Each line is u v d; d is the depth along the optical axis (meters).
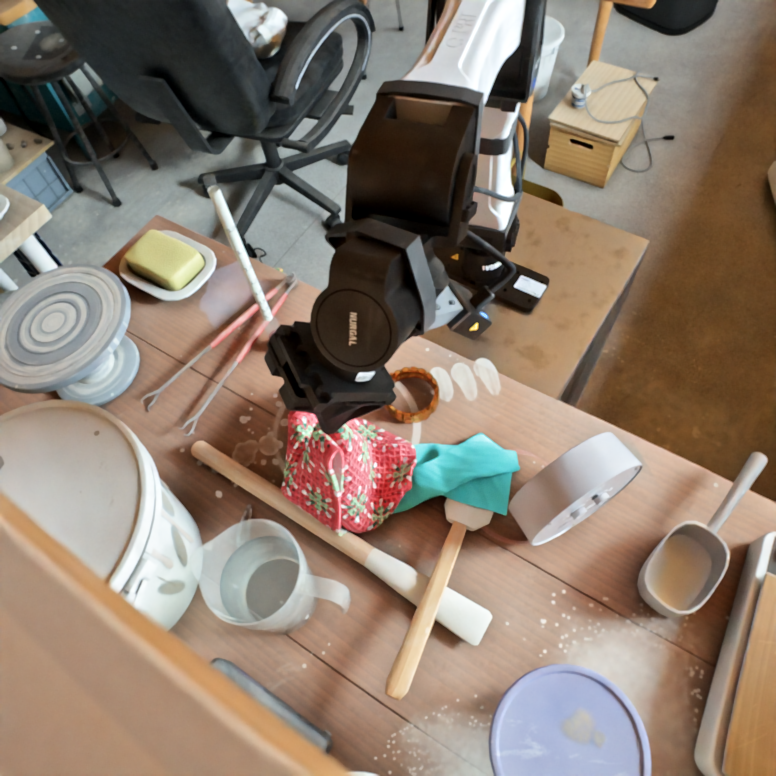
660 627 0.557
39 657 0.066
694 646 0.545
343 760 0.525
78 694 0.063
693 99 2.266
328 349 0.343
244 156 2.317
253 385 0.742
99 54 1.412
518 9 0.433
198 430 0.716
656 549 0.558
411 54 2.584
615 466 0.508
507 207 0.710
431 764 0.517
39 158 2.114
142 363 0.775
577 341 0.802
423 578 0.586
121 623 0.068
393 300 0.323
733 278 1.802
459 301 0.451
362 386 0.441
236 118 1.501
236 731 0.060
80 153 2.446
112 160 2.394
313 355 0.430
